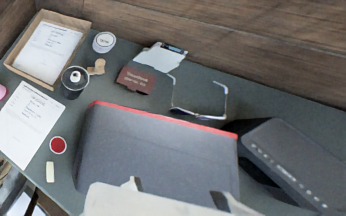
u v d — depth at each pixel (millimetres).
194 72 381
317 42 252
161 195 237
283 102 321
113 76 424
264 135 264
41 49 500
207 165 238
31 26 514
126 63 428
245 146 263
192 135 255
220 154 238
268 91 334
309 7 225
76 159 345
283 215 267
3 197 1042
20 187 707
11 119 446
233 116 332
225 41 327
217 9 288
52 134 405
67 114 415
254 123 281
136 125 279
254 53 316
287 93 327
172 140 258
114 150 273
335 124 292
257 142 263
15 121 441
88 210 147
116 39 462
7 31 520
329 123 295
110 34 440
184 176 239
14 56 511
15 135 426
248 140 265
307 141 250
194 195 229
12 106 460
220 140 244
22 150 407
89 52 467
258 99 333
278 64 309
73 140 388
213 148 243
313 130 296
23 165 393
